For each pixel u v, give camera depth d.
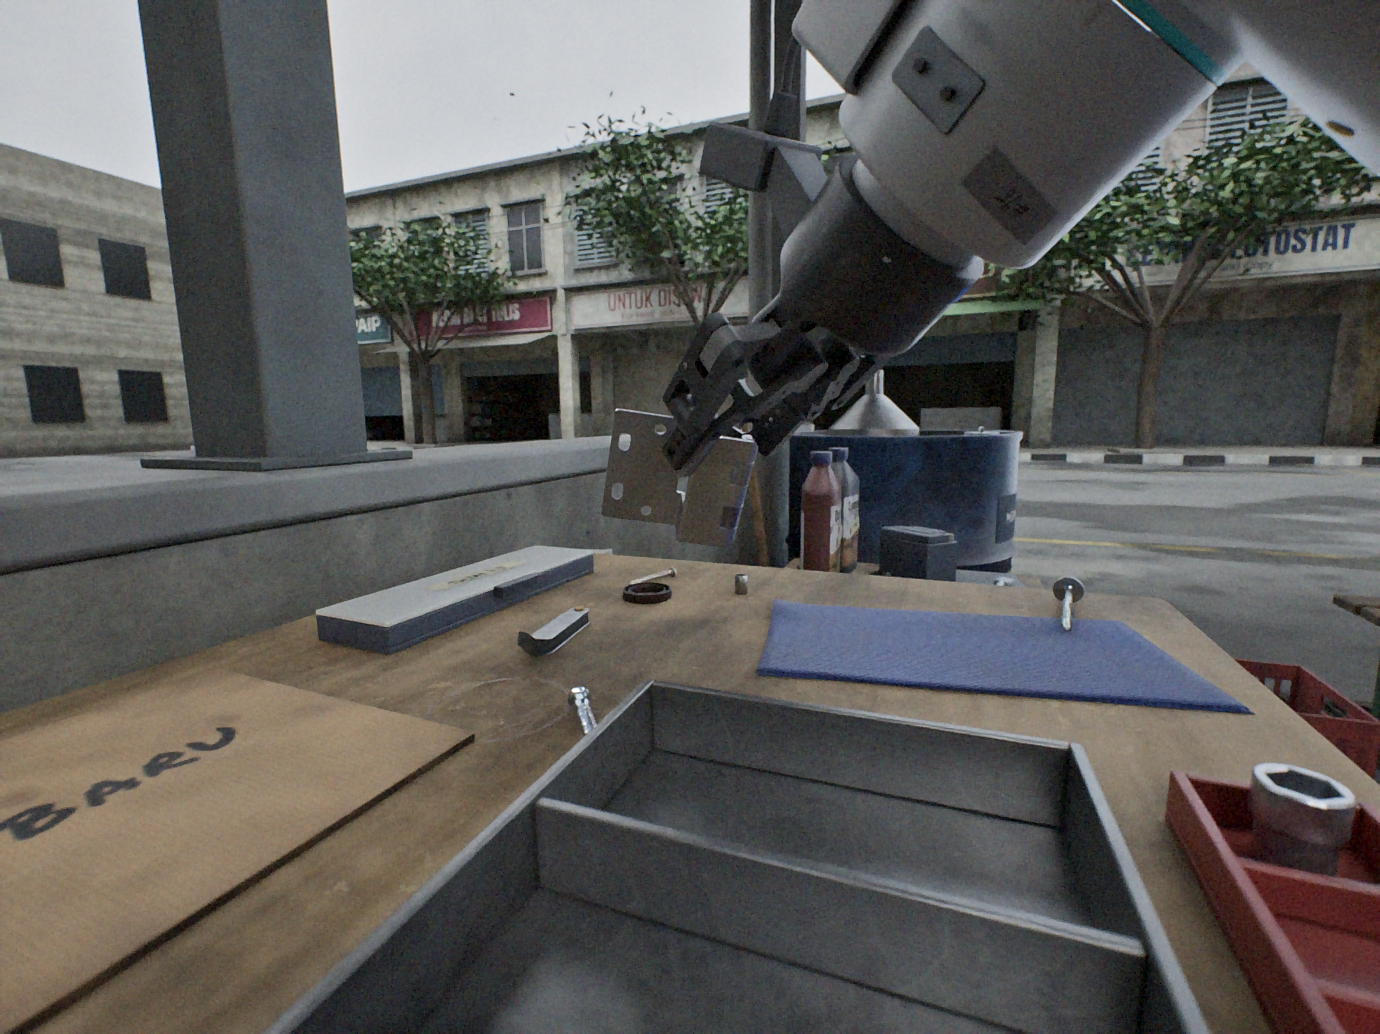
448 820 0.215
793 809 0.212
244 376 0.471
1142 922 0.129
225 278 0.464
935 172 0.208
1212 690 0.301
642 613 0.438
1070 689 0.305
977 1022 0.137
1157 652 0.350
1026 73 0.184
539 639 0.364
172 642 0.392
